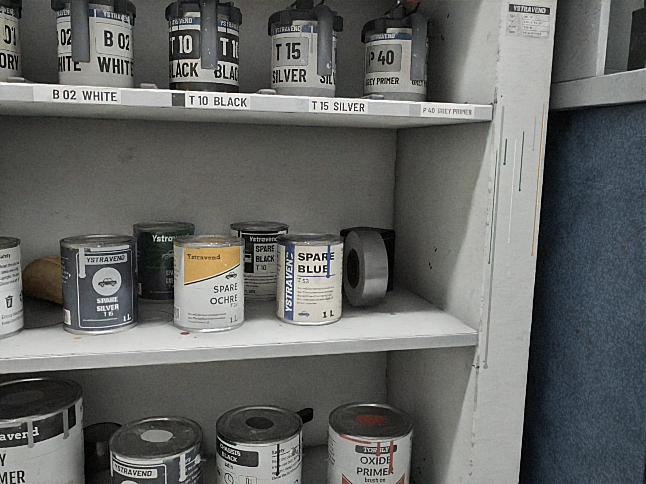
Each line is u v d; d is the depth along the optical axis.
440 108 0.831
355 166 1.212
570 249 0.900
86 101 0.721
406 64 0.953
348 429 1.029
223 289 0.860
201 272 0.847
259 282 1.043
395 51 0.949
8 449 0.876
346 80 1.181
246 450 0.967
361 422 1.054
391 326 0.917
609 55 1.340
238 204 1.167
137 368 1.168
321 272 0.899
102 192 1.104
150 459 0.912
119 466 0.927
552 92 0.909
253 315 0.960
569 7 0.876
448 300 1.000
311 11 0.884
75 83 0.847
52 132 1.068
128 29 0.876
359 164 1.214
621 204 0.796
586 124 0.861
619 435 0.804
